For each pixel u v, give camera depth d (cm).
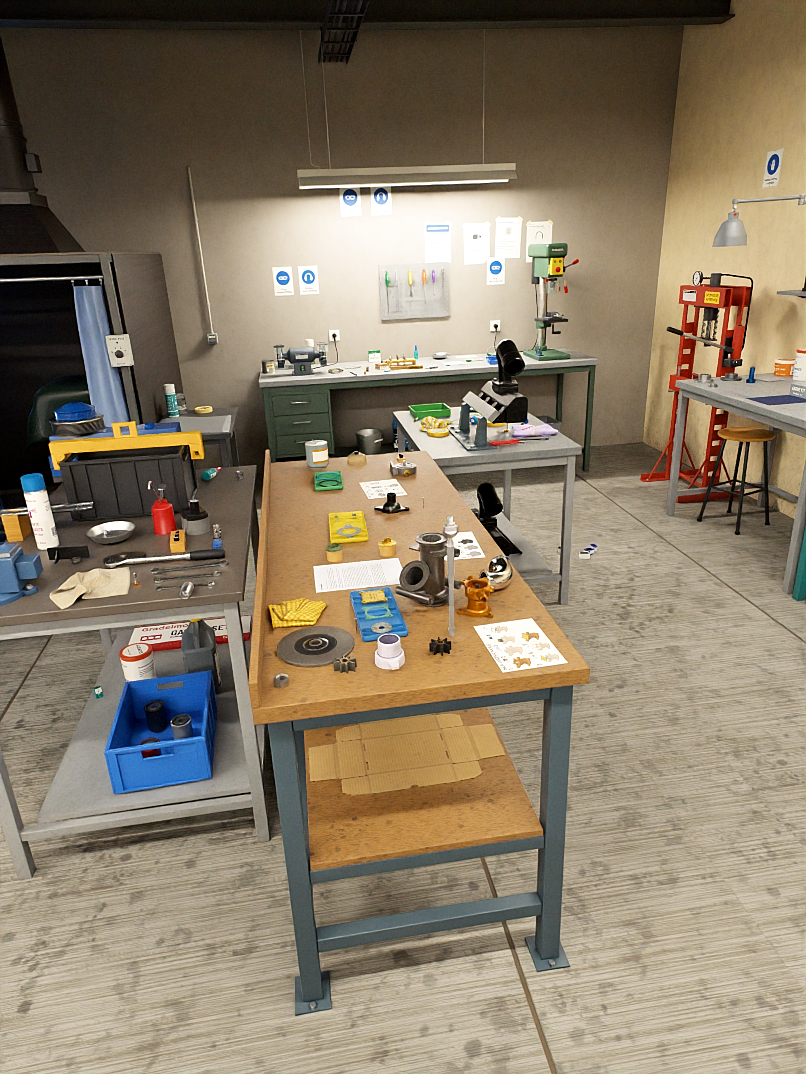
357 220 560.9
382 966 190.6
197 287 561.1
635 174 580.2
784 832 227.7
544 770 169.7
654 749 266.1
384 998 182.7
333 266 570.4
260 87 519.7
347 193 552.8
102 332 384.8
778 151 457.4
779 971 185.9
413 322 595.7
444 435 370.7
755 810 236.6
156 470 252.4
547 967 187.9
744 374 509.7
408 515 247.6
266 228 553.3
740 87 488.8
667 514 488.9
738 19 485.8
